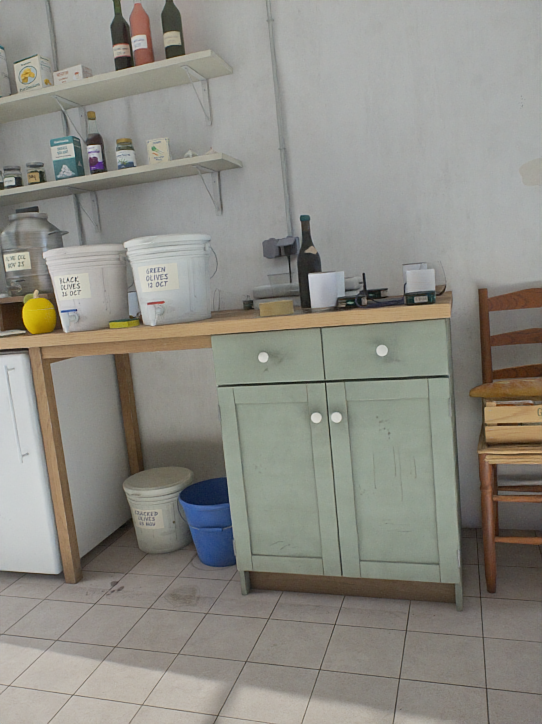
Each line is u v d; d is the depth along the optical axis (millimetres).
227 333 1816
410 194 2135
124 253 2033
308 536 1835
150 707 1473
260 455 1837
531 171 2008
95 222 2521
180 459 2598
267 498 1855
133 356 2583
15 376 2043
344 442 1742
